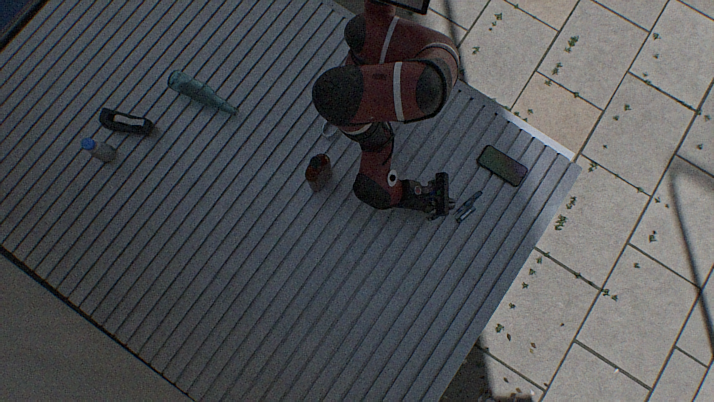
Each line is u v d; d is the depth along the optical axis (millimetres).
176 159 1397
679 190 2299
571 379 2116
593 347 2145
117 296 1313
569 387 2109
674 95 2404
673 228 2260
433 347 1296
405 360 1289
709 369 2123
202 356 1280
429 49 878
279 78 1463
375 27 1050
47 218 1360
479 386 2111
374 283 1321
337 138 1422
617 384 2111
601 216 2272
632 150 2342
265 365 1286
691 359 2133
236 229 1353
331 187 1378
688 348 2143
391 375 1270
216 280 1323
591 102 2395
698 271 2216
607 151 2341
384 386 1264
